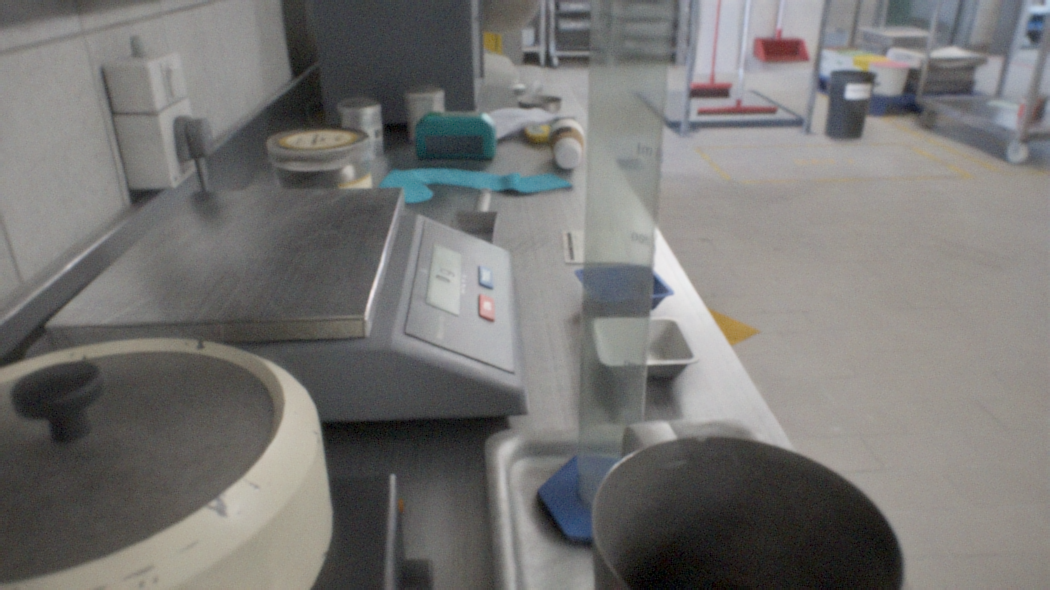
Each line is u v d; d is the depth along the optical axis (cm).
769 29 500.2
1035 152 481.0
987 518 179.6
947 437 208.6
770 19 497.5
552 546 47.5
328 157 83.9
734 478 35.4
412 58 147.0
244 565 28.4
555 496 50.6
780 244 339.8
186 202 75.2
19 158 61.8
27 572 25.5
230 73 114.8
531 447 54.7
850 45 858.0
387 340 54.8
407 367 55.3
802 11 496.6
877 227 358.9
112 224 75.5
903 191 409.1
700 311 77.5
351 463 55.4
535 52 850.6
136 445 31.1
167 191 87.0
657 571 37.1
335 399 56.1
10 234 60.4
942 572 164.4
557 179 119.2
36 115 64.4
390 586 33.1
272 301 54.5
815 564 34.2
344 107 127.9
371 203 74.6
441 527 49.3
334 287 56.7
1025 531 175.6
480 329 61.9
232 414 33.7
